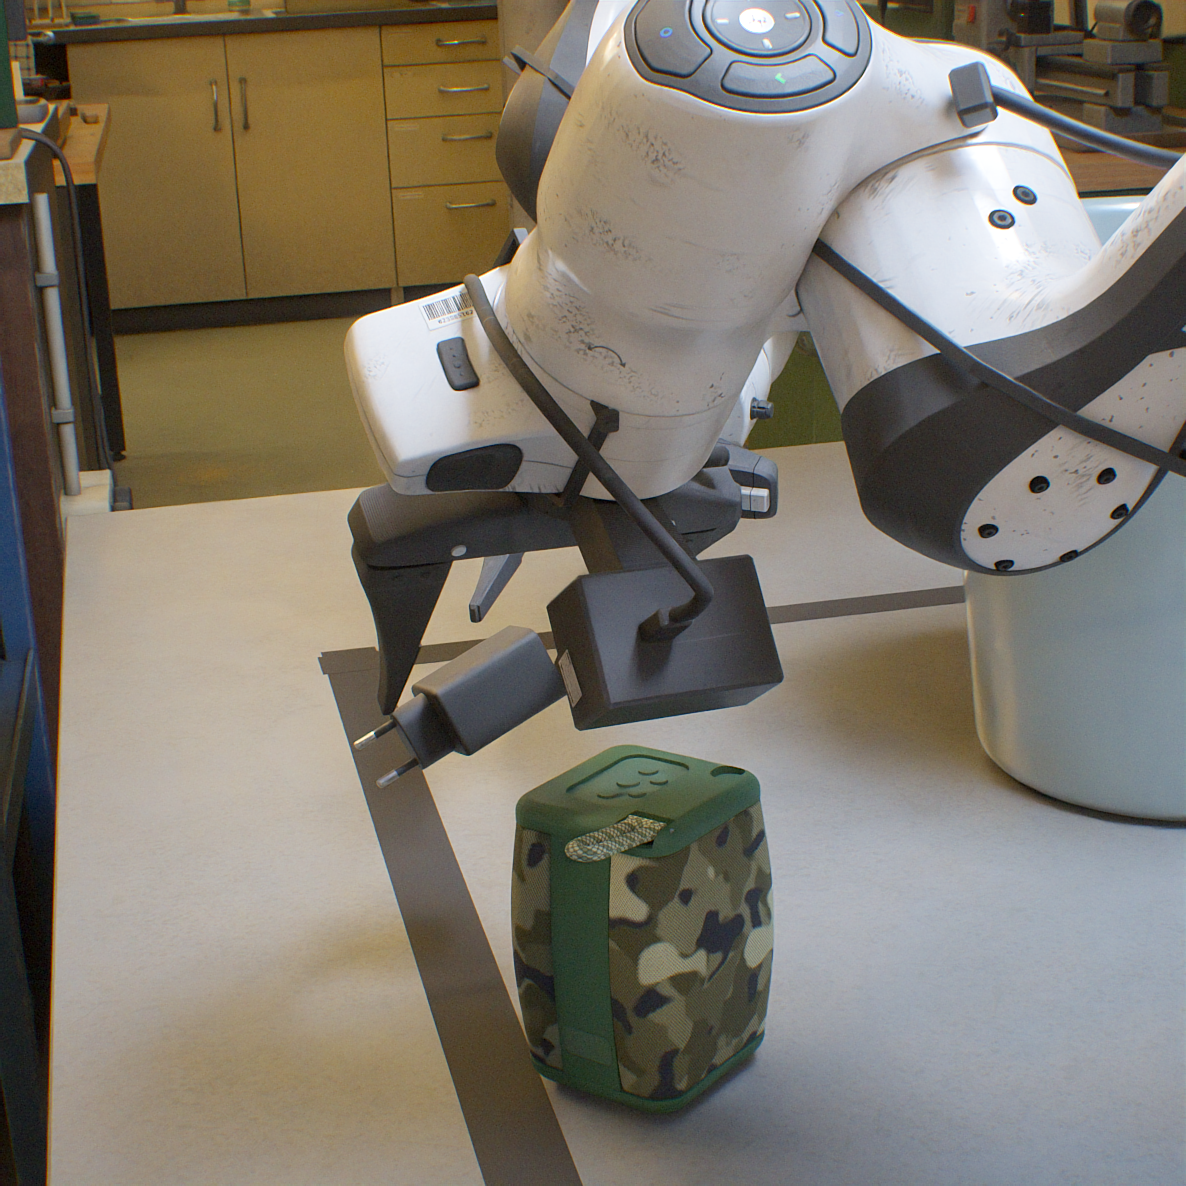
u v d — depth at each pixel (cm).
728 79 61.8
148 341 625.2
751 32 63.0
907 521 66.4
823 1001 89.7
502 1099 83.4
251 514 166.5
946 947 93.8
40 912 209.6
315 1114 82.9
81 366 367.3
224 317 643.9
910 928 95.7
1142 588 99.9
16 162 195.1
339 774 115.7
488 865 103.9
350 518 79.2
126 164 619.9
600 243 66.0
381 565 78.6
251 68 618.6
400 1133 81.4
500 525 78.7
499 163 112.9
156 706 126.8
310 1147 80.7
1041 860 101.7
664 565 73.4
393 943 96.5
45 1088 194.0
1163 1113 80.3
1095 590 101.1
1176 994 88.8
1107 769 104.3
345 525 162.4
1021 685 106.4
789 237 65.6
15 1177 180.1
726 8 63.4
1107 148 64.9
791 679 126.7
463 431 71.1
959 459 63.8
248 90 620.3
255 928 98.4
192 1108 83.6
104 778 116.5
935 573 144.9
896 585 142.8
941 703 121.9
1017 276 64.5
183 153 622.0
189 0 654.0
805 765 114.1
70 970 95.1
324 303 648.3
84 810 112.3
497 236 646.2
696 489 81.9
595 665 71.4
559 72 109.4
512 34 415.7
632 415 70.8
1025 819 106.3
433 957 95.0
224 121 621.6
